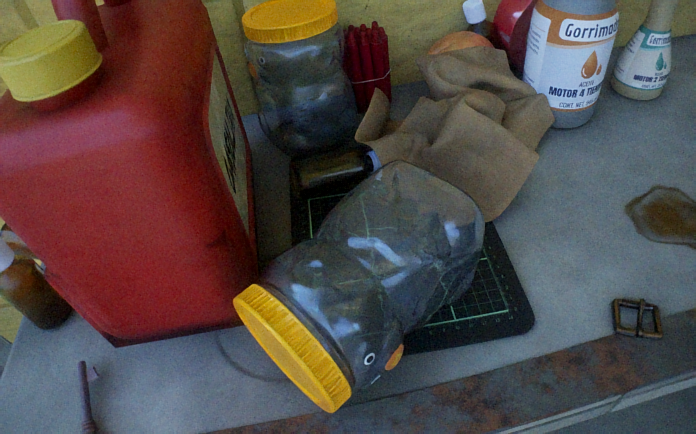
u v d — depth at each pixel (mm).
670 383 290
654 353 276
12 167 204
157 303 293
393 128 494
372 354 235
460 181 402
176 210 241
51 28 213
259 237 403
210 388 301
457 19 526
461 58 445
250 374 307
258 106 560
